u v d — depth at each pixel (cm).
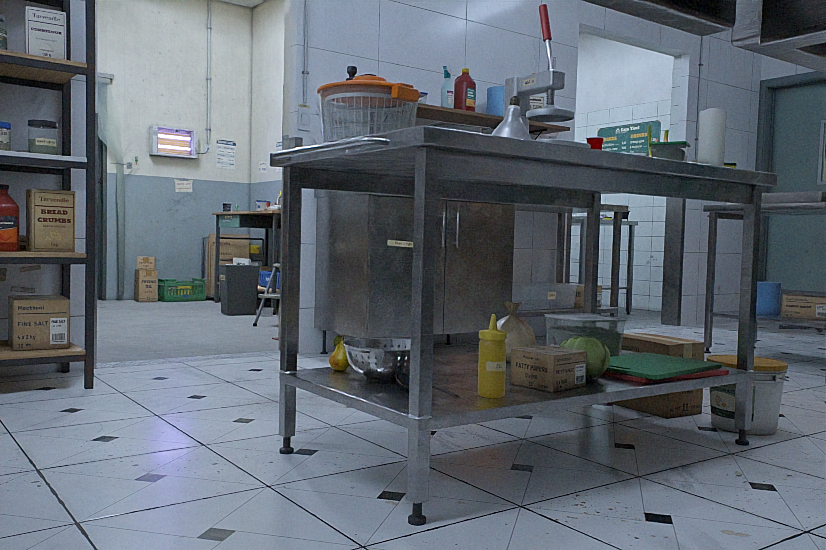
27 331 299.7
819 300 429.3
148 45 723.5
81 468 203.6
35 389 303.8
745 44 35.6
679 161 212.4
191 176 753.9
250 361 383.6
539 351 206.7
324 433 245.2
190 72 748.3
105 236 708.7
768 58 664.5
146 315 589.4
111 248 712.8
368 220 371.9
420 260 165.4
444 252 398.7
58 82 331.3
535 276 519.0
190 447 225.5
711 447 242.2
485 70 482.7
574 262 843.2
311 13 408.0
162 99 733.6
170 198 742.8
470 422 175.4
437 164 165.9
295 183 217.5
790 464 226.2
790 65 649.1
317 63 411.6
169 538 158.0
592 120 821.9
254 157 781.6
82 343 348.2
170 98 738.0
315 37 410.2
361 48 427.6
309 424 256.6
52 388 306.4
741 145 658.3
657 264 755.6
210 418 261.8
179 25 739.8
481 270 414.7
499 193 266.2
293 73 407.0
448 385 206.5
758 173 236.3
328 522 168.6
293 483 194.7
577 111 839.1
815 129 643.4
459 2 467.4
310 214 413.8
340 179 227.8
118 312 606.6
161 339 456.3
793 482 208.7
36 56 289.4
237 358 392.0
